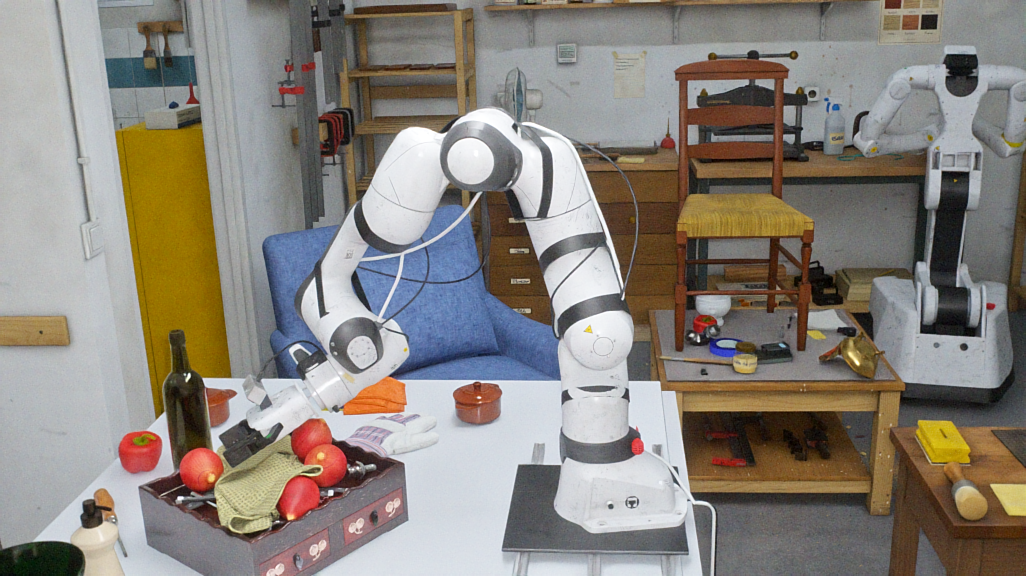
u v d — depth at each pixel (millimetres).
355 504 1632
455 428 2097
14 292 2322
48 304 2324
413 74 4541
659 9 4800
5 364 2377
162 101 5098
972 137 3965
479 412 2088
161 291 3685
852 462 3274
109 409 2405
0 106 2196
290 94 3871
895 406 3088
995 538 1656
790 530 3132
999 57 4749
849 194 4988
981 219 4976
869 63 4801
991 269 5044
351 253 1697
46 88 2177
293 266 3121
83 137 2253
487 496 1816
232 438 1744
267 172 3593
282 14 3774
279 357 3085
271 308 3627
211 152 3293
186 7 3451
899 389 3061
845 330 3444
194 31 3183
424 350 3063
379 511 1680
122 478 1921
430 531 1705
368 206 1577
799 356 3288
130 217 3613
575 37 4865
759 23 4785
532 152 1513
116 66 5063
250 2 3421
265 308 3561
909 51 4772
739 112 3540
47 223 2267
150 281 3677
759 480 3213
